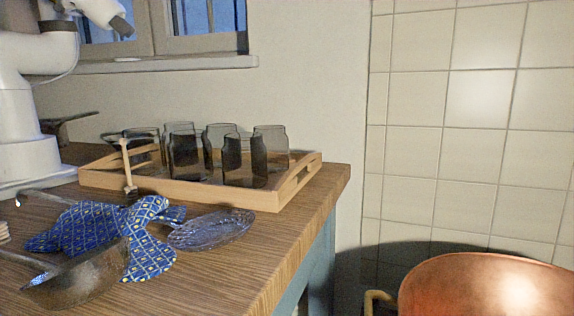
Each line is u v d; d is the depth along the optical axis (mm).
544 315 492
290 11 694
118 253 252
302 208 457
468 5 563
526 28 540
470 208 645
